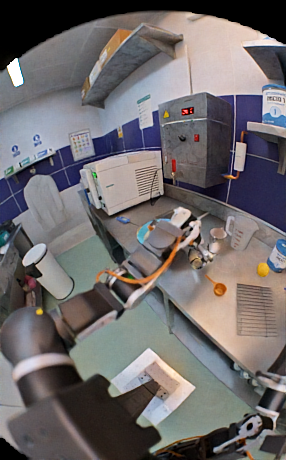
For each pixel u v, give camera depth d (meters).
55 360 0.106
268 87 0.133
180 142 0.547
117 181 0.840
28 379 0.065
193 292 0.490
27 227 1.539
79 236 2.287
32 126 0.817
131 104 0.821
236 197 0.700
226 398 0.663
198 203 0.923
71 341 0.159
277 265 0.473
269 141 0.374
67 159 1.466
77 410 0.058
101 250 2.107
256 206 0.622
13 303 1.013
